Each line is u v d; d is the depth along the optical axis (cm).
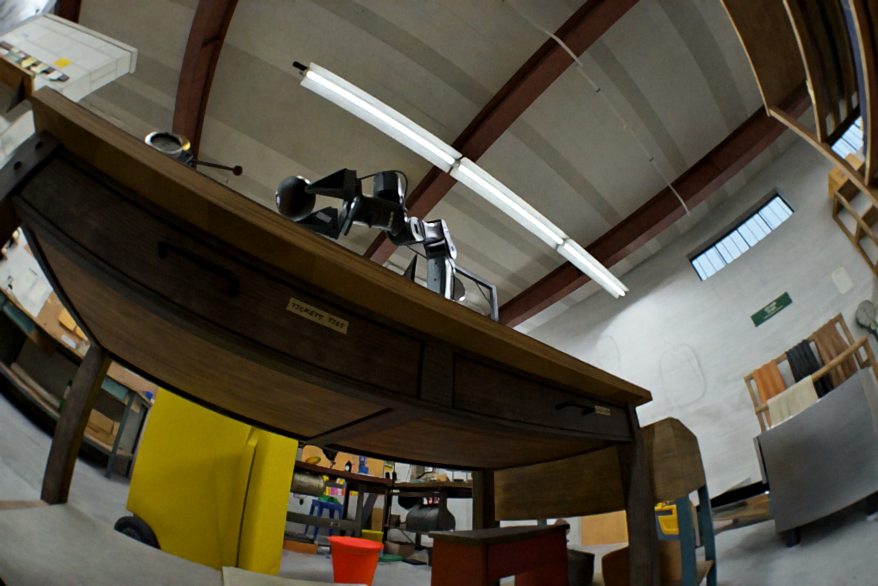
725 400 190.4
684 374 237.7
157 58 162.6
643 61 175.9
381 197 64.6
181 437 82.8
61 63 57.1
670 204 253.4
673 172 244.2
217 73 187.5
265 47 178.2
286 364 32.9
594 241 316.4
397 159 257.3
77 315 37.5
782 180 195.3
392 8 165.4
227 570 42.2
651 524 54.2
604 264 298.0
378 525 273.2
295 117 225.5
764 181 216.1
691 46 155.9
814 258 150.8
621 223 294.8
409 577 140.8
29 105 41.4
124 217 26.4
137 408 188.4
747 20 65.8
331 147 247.9
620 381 71.9
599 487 83.4
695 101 189.1
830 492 29.5
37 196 16.4
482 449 73.2
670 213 243.7
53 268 25.2
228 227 33.8
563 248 274.6
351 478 219.9
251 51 178.8
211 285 31.6
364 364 39.7
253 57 182.9
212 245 34.0
